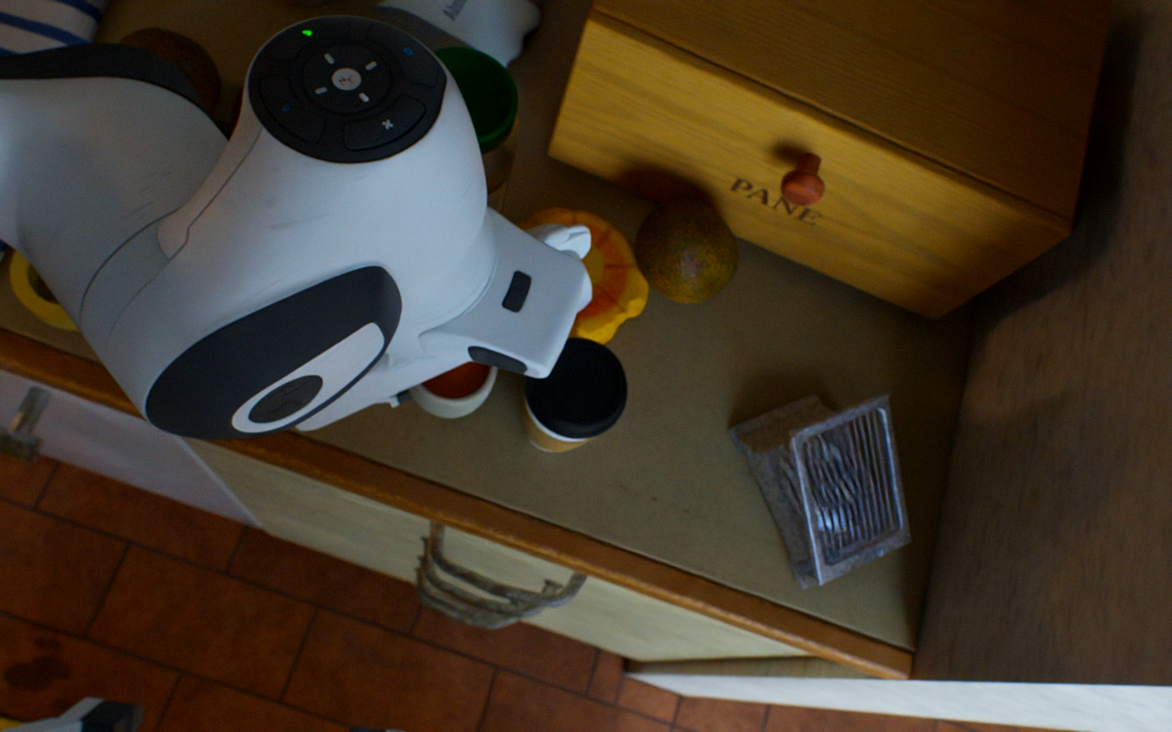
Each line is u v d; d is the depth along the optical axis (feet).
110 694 4.466
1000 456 2.198
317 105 1.098
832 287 2.487
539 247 1.568
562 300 1.558
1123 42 2.324
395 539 3.241
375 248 1.188
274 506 3.433
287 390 1.214
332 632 4.747
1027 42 2.098
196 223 1.112
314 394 1.278
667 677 4.310
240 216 1.098
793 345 2.413
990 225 2.022
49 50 1.210
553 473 2.185
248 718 4.556
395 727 4.677
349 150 1.067
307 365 1.191
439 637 4.845
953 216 2.037
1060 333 2.138
